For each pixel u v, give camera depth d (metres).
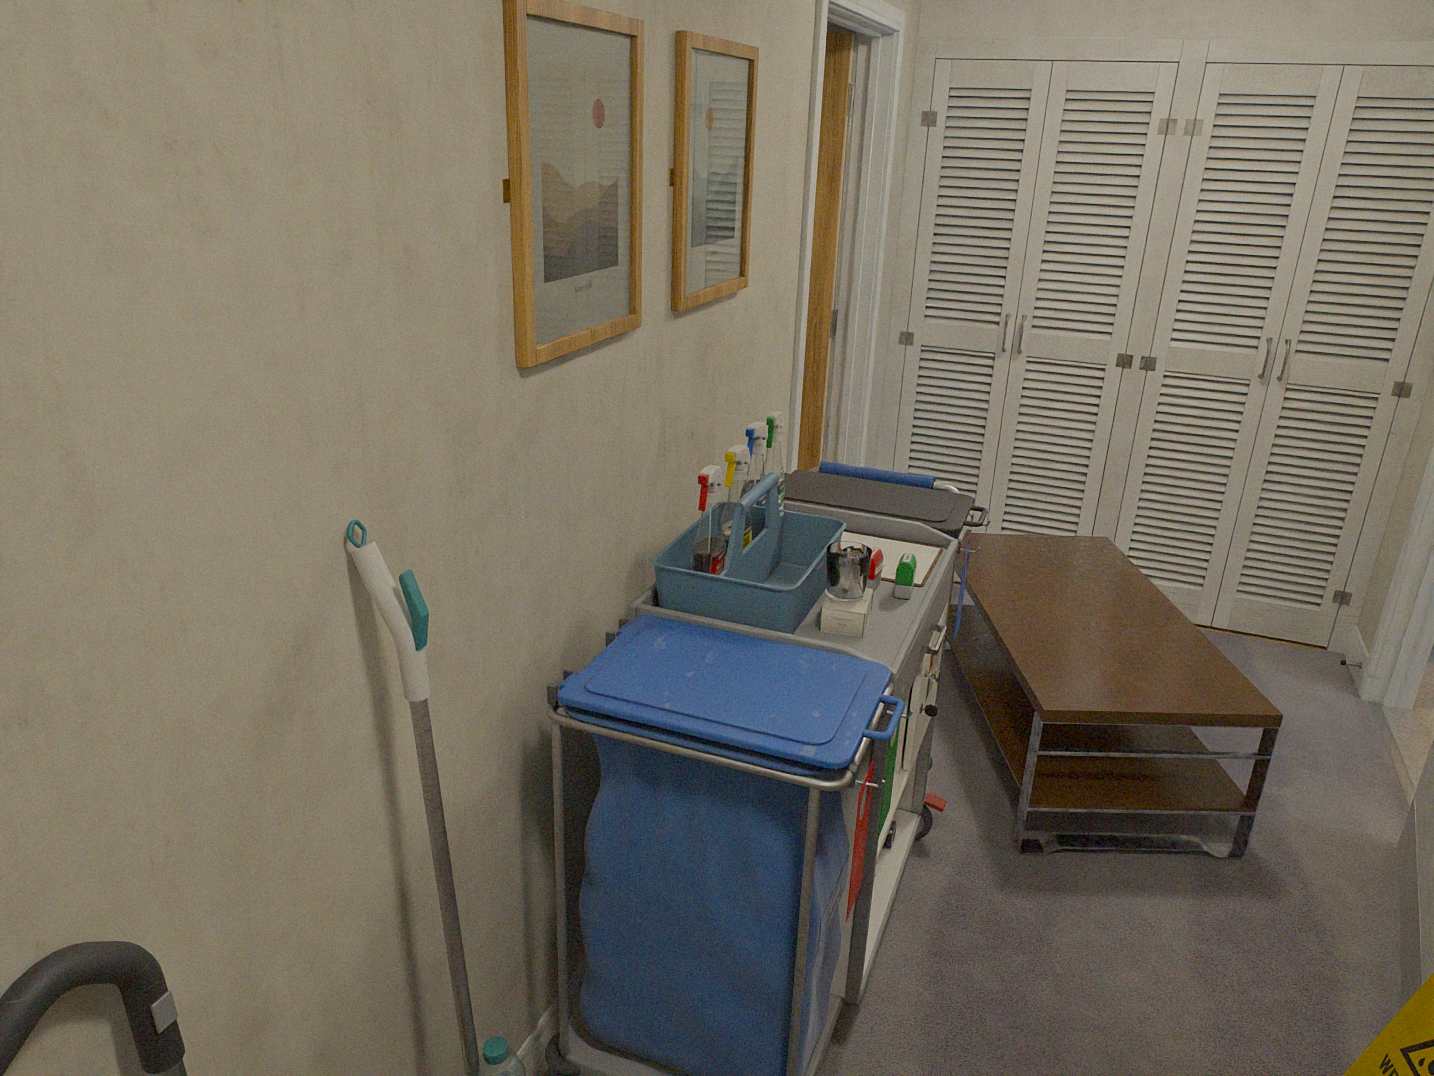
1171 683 2.709
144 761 1.025
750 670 1.662
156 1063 1.044
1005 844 2.770
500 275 1.470
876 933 2.161
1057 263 3.803
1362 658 3.645
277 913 1.249
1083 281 3.781
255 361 1.073
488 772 1.675
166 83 0.923
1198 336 3.709
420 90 1.244
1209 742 3.276
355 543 1.243
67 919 0.971
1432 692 3.630
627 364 1.908
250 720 1.152
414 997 1.576
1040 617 3.053
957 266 3.931
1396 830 2.887
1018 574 3.346
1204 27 3.394
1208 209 3.561
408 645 1.263
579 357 1.730
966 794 2.974
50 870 0.946
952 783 3.021
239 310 1.042
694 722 1.521
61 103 0.837
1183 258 3.636
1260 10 3.325
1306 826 2.889
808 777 1.467
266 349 1.084
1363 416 3.614
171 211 0.950
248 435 1.081
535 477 1.659
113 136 0.884
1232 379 3.713
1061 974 2.347
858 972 1.958
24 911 0.928
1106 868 2.694
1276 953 2.432
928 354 4.079
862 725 1.529
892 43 3.399
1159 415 3.848
